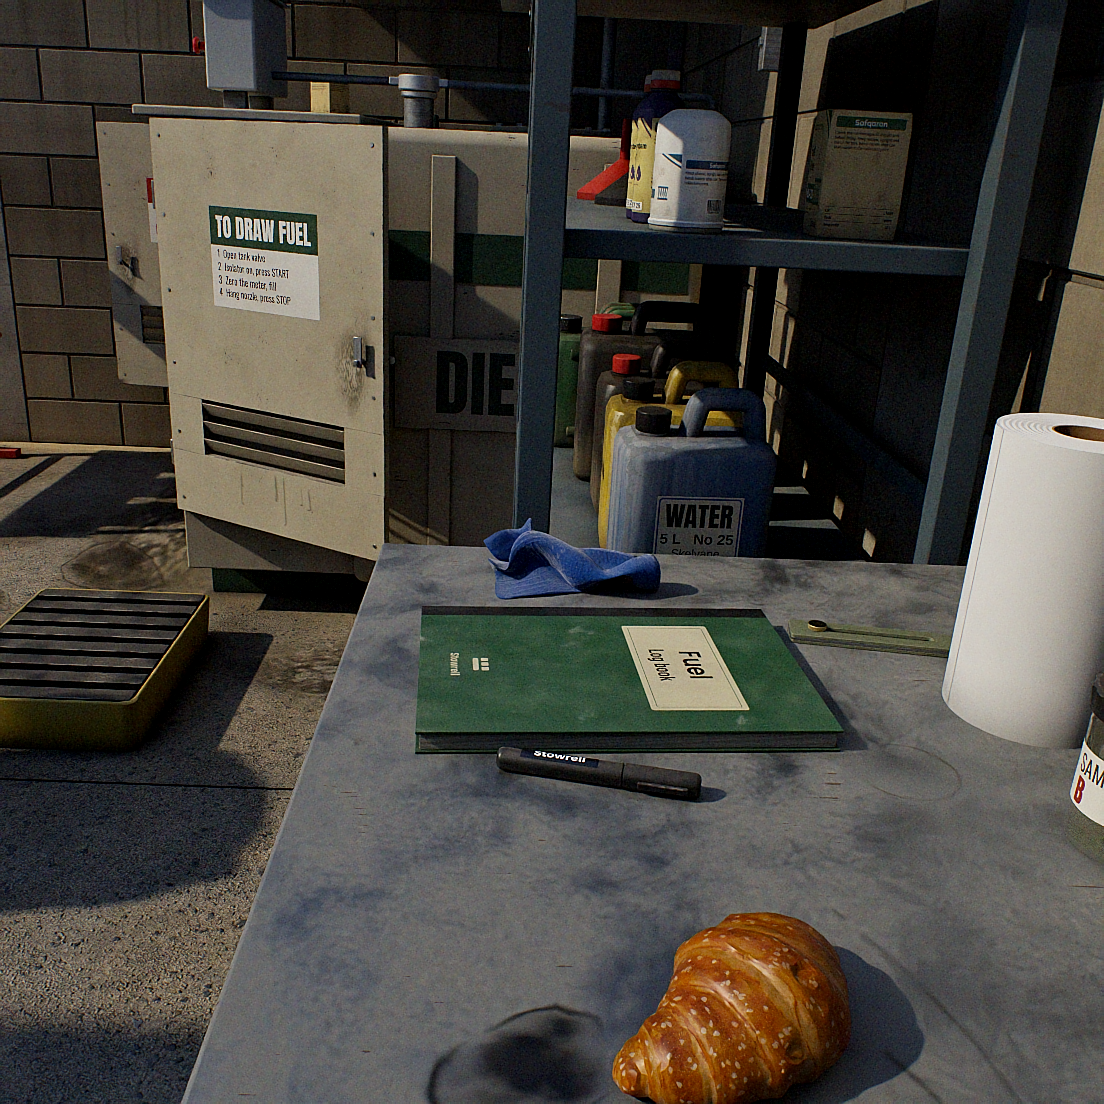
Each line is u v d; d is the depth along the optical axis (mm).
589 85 4157
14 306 4421
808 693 805
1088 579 733
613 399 1495
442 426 2780
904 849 655
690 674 826
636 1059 467
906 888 619
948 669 839
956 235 1414
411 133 2544
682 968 500
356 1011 511
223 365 2688
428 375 2731
